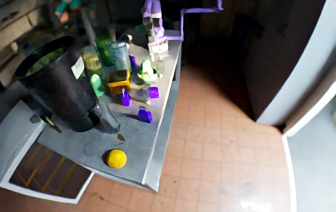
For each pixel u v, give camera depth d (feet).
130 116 2.015
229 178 3.745
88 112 1.673
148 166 1.565
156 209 3.296
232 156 4.205
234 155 4.220
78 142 1.739
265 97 4.376
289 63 3.030
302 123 3.659
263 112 4.404
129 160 1.590
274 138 4.451
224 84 6.460
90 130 1.868
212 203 3.312
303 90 3.188
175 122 5.194
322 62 2.300
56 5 6.810
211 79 6.712
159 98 2.224
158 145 3.944
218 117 5.253
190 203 3.370
